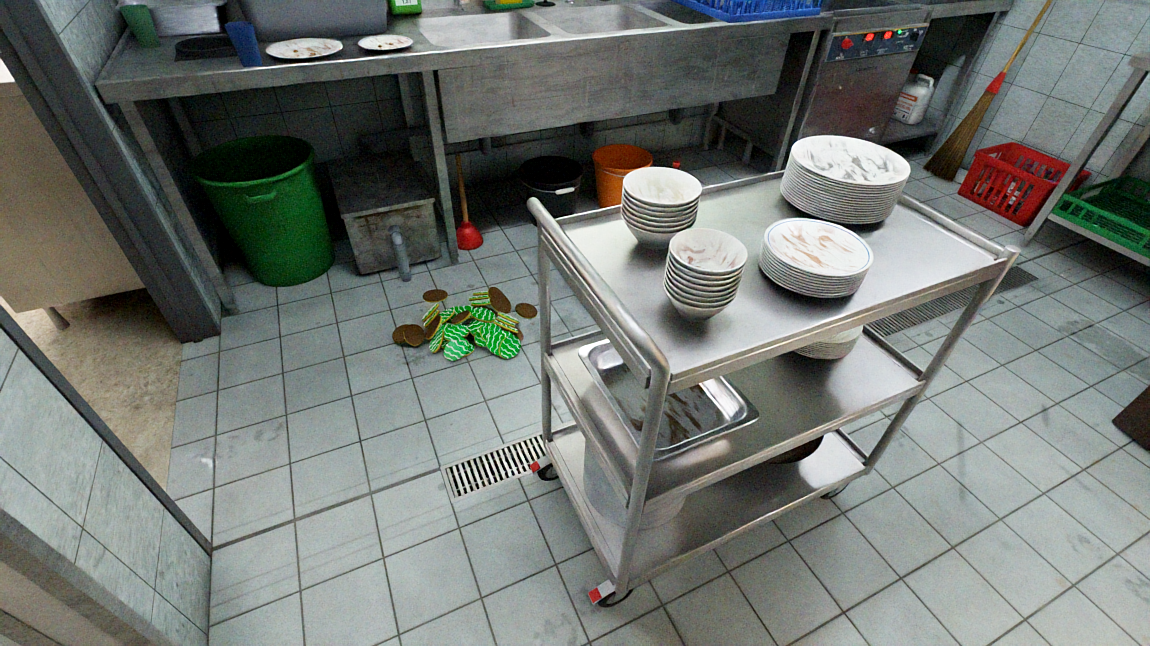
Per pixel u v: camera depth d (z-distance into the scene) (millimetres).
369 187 2236
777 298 917
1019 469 1658
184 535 1276
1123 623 1328
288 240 2089
